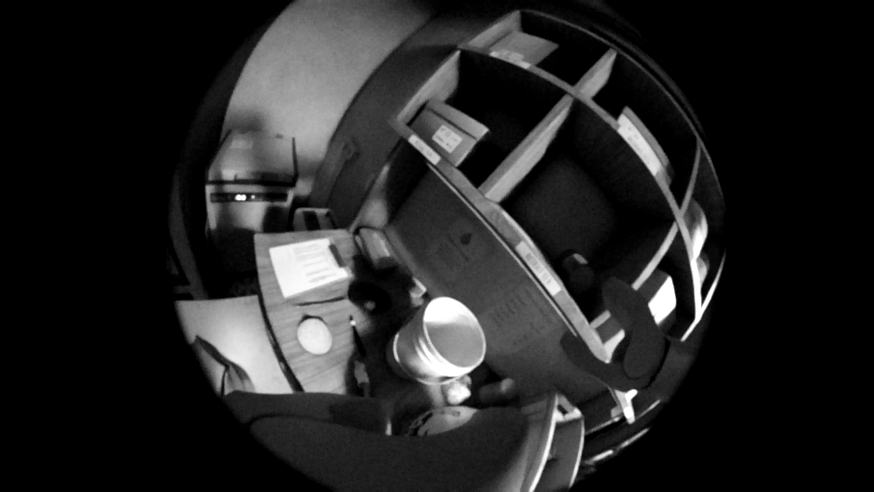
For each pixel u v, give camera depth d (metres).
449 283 0.606
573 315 0.213
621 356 0.075
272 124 0.596
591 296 0.259
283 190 0.612
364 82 0.867
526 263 0.252
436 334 0.449
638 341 0.063
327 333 0.299
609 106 0.287
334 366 0.259
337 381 0.236
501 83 0.336
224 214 0.343
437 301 0.378
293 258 0.358
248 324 0.149
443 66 0.303
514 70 0.243
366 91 0.888
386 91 0.786
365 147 0.862
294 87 0.530
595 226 0.378
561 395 0.311
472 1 0.433
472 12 0.465
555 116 0.211
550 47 0.205
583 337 0.200
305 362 0.217
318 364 0.236
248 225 0.520
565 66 0.298
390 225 0.730
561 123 0.241
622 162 0.196
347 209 0.954
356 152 0.881
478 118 0.522
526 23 0.211
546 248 0.454
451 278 0.603
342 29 0.388
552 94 0.229
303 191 1.214
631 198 0.235
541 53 0.223
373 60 0.747
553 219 0.440
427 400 0.323
